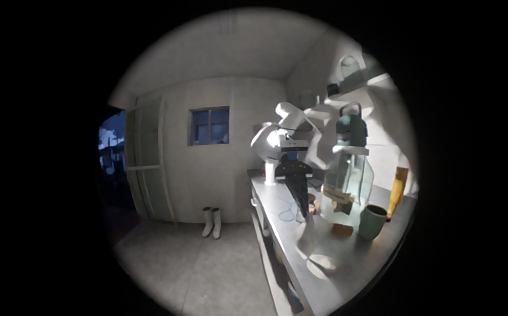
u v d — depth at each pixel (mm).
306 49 609
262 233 1015
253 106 1319
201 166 1365
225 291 555
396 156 237
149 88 876
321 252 198
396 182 182
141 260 557
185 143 1261
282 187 717
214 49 633
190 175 1361
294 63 869
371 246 153
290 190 275
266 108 1351
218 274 721
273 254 740
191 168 1345
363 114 385
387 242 132
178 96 1097
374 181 370
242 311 389
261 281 675
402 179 158
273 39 548
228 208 1546
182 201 1407
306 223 209
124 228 859
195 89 1126
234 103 1270
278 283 476
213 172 1409
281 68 999
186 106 1159
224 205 1526
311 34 406
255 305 445
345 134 255
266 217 410
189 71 881
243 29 432
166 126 1158
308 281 132
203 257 898
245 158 1444
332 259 168
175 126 1188
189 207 1443
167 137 1194
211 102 1214
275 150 402
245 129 1368
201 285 568
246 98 1280
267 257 712
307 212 214
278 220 362
